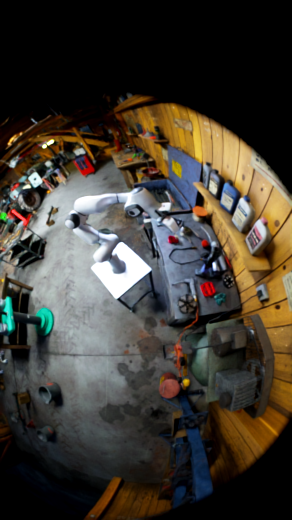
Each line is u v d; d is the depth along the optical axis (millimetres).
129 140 1633
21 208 3766
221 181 329
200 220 864
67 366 2100
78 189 3238
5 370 2817
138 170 1448
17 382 2546
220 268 781
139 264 1198
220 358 589
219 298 755
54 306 2449
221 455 363
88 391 1876
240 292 689
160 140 591
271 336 343
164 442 1233
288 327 204
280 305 272
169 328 1649
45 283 2684
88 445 1625
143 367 1670
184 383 677
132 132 1082
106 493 709
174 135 412
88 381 1912
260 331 353
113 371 1808
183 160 590
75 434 1766
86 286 2259
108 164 3176
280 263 228
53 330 2351
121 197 599
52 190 3909
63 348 2195
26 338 2619
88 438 1666
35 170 2964
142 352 1720
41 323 2316
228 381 403
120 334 1884
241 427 355
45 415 2080
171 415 1347
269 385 213
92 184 3040
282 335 247
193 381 1367
